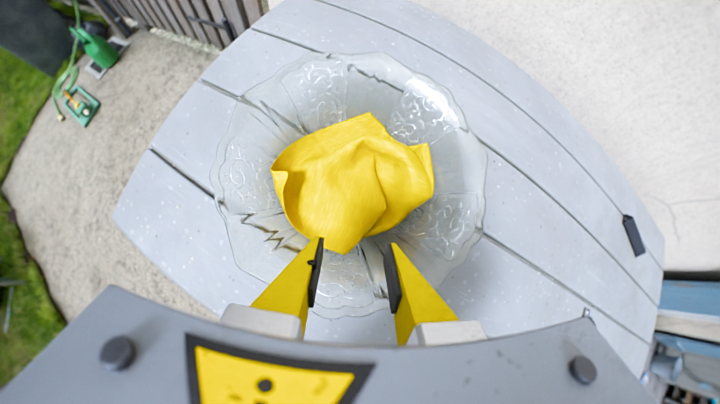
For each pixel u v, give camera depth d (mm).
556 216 274
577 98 347
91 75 807
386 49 286
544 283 250
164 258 197
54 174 664
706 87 123
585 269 266
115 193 733
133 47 884
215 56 931
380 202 210
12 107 613
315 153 234
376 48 284
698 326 611
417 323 58
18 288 468
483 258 245
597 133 372
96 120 770
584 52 260
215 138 232
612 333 253
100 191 717
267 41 266
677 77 155
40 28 489
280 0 503
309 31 278
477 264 243
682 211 295
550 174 286
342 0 301
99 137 759
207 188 222
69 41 715
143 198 205
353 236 204
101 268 652
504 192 266
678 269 422
